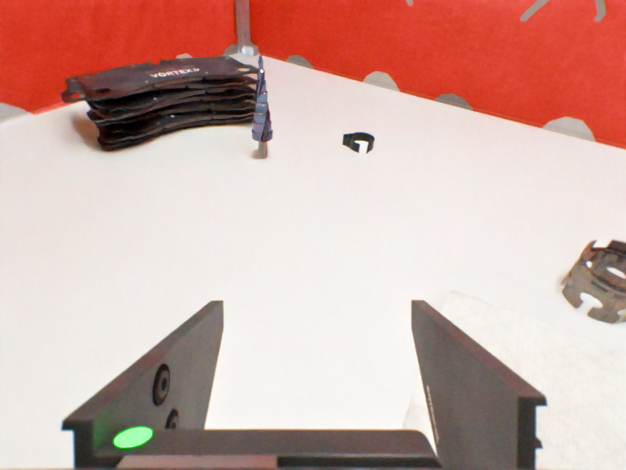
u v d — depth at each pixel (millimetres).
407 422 234
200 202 392
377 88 685
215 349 127
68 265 315
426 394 118
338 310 297
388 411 239
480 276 336
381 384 253
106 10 544
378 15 632
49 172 415
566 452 227
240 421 229
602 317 303
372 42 659
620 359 280
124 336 268
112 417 63
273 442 61
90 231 348
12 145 453
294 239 358
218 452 58
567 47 528
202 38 703
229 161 458
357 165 471
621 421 244
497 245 371
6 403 229
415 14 603
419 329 126
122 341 265
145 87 441
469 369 85
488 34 567
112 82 440
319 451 58
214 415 231
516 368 268
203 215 376
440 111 622
